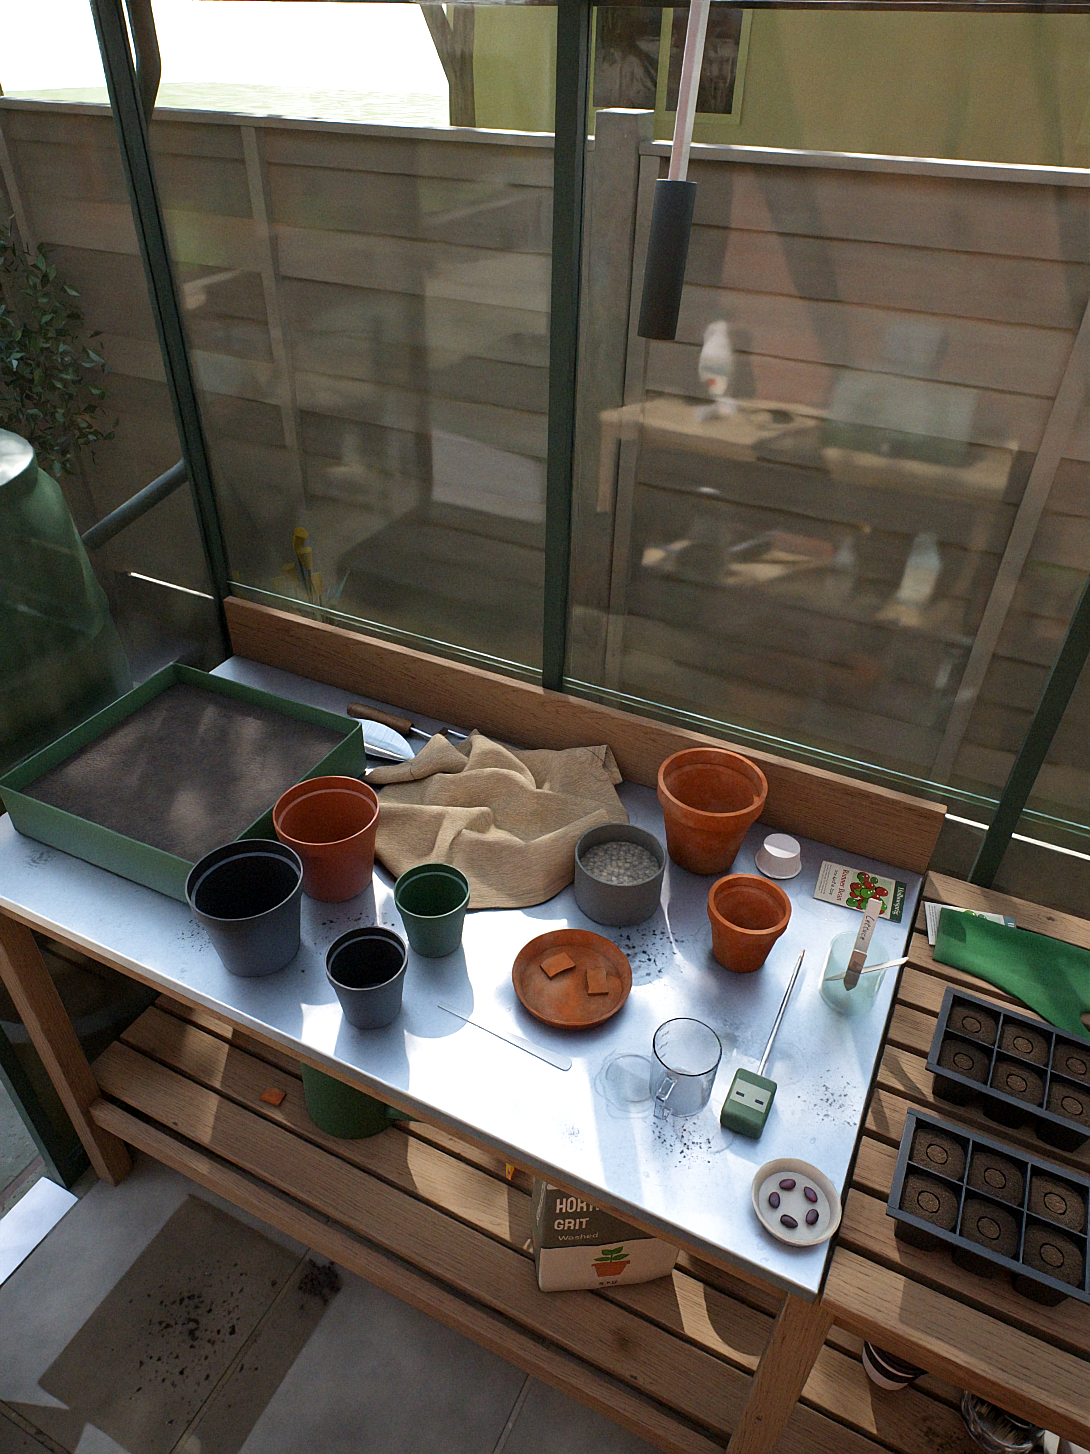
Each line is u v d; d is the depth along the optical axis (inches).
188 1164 60.22
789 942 46.69
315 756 54.38
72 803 50.75
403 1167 59.38
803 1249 34.99
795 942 46.70
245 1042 66.40
